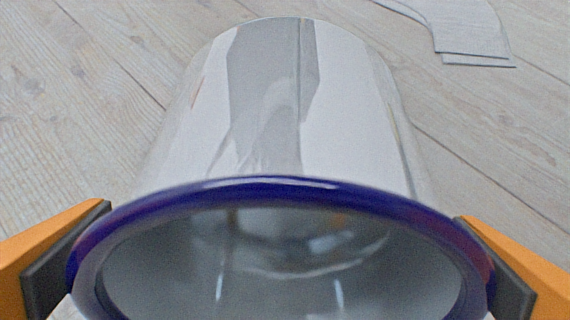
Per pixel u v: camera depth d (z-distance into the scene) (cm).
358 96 8.1
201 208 5.3
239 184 5.1
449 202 25.9
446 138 28.9
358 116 7.5
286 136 6.5
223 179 5.1
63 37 34.7
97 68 32.6
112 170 27.1
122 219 5.5
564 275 6.9
